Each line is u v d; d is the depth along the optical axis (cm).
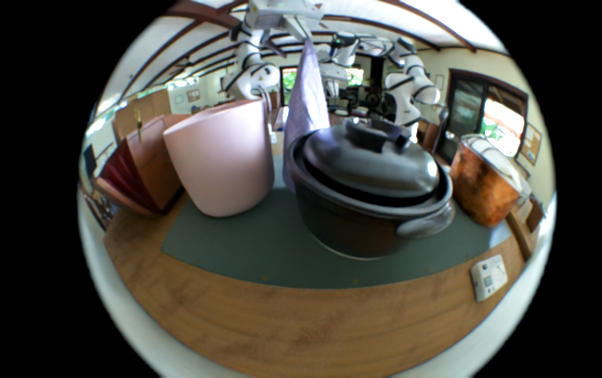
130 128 140.1
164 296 11.6
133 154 12.6
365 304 15.6
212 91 528.5
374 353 9.9
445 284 15.3
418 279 17.2
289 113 21.8
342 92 575.4
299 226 25.3
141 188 17.2
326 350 11.0
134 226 20.1
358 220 11.5
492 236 19.0
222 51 228.0
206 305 13.5
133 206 14.0
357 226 12.7
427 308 13.2
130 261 12.4
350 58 44.6
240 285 17.0
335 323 13.8
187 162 15.0
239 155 18.6
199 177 16.8
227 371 6.0
